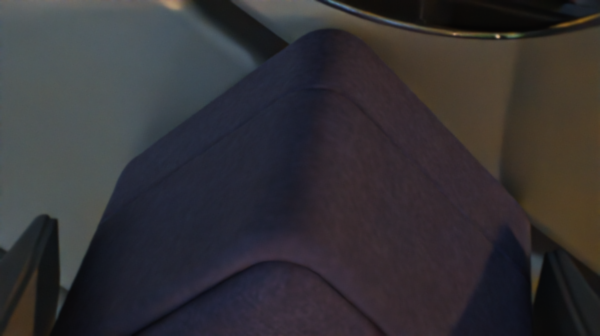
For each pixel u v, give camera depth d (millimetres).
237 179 125
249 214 116
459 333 124
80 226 180
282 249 111
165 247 127
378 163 130
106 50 156
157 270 124
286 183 118
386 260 120
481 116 153
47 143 170
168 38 153
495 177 160
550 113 151
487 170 155
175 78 158
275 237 111
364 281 114
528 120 153
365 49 143
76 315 133
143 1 150
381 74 143
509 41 145
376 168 129
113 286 131
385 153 132
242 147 132
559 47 144
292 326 113
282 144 124
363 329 115
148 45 155
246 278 113
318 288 112
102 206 176
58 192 176
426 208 133
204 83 157
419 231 129
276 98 135
